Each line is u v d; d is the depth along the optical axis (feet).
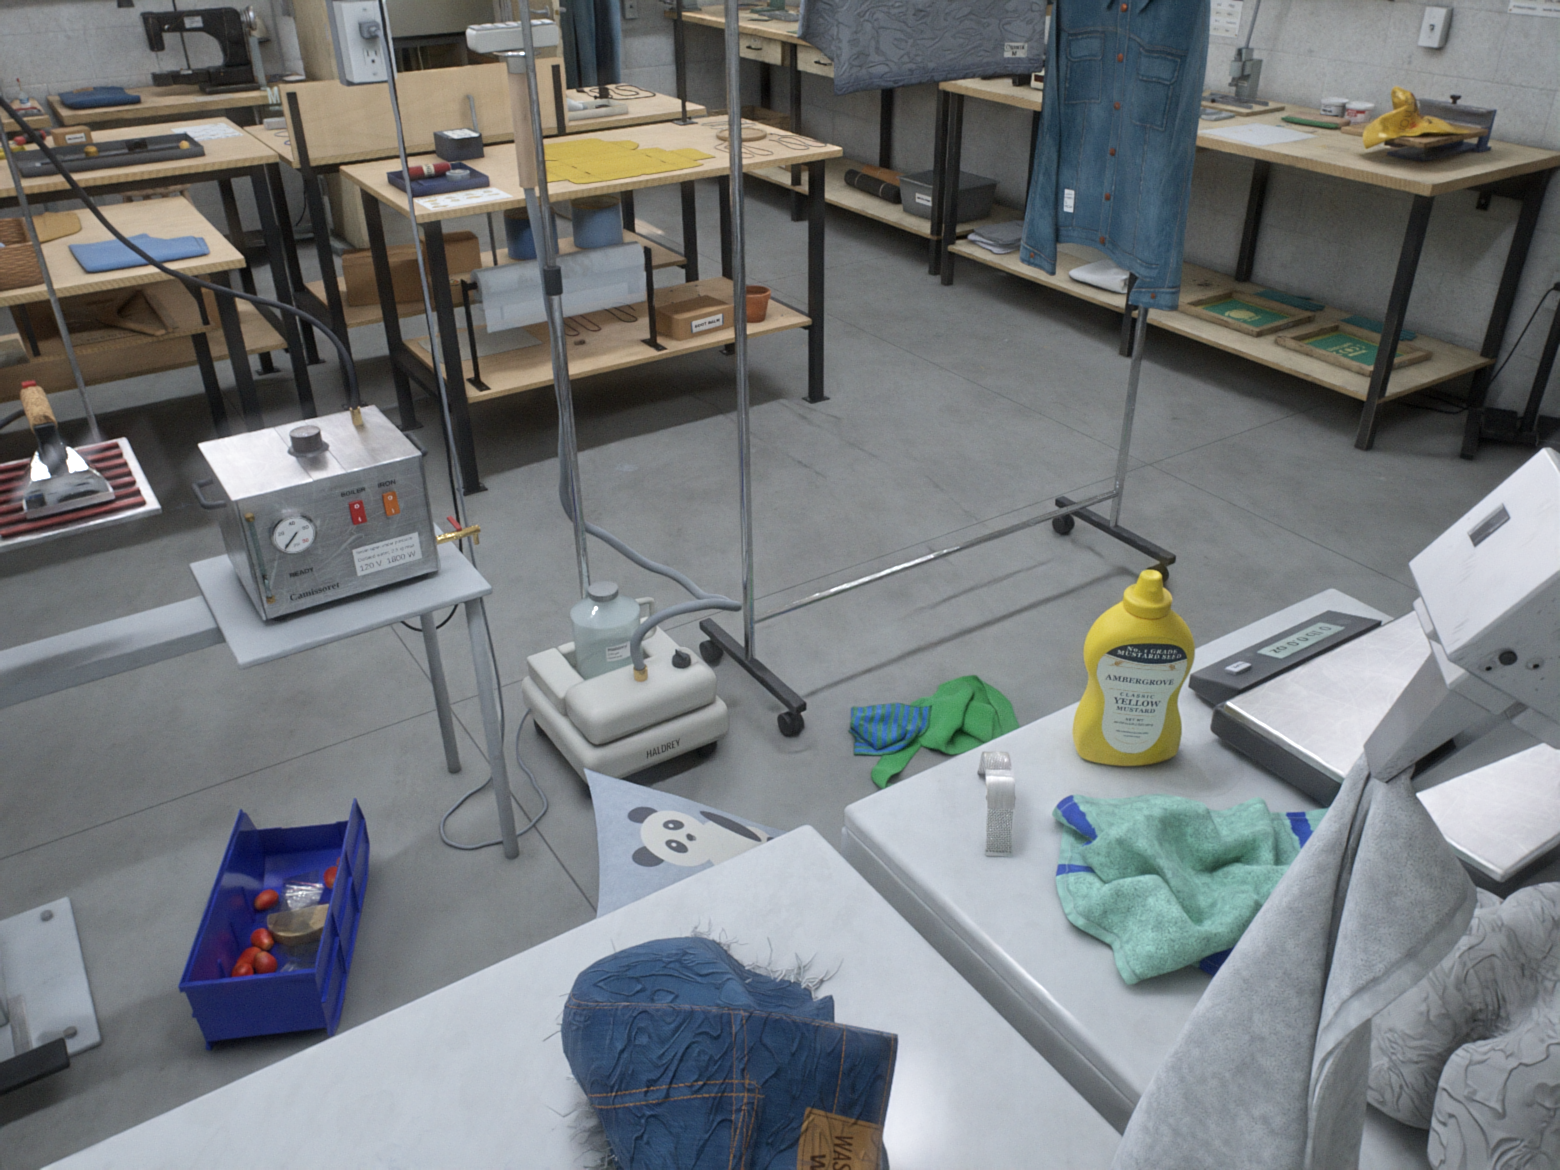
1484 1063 2.450
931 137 20.895
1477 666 1.549
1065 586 11.002
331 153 13.190
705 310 13.688
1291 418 14.069
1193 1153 2.138
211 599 7.031
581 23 20.958
